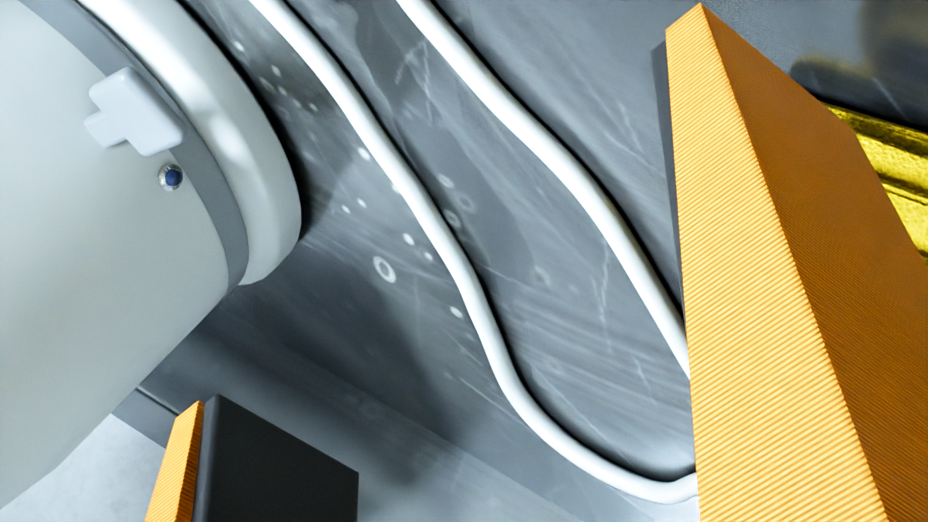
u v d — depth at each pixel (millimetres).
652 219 480
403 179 541
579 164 480
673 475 580
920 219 359
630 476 594
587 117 465
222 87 563
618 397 566
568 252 521
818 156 115
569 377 578
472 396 636
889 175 372
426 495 669
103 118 531
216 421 143
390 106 526
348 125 551
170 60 556
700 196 106
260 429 146
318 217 612
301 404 700
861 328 97
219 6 549
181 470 141
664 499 580
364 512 669
